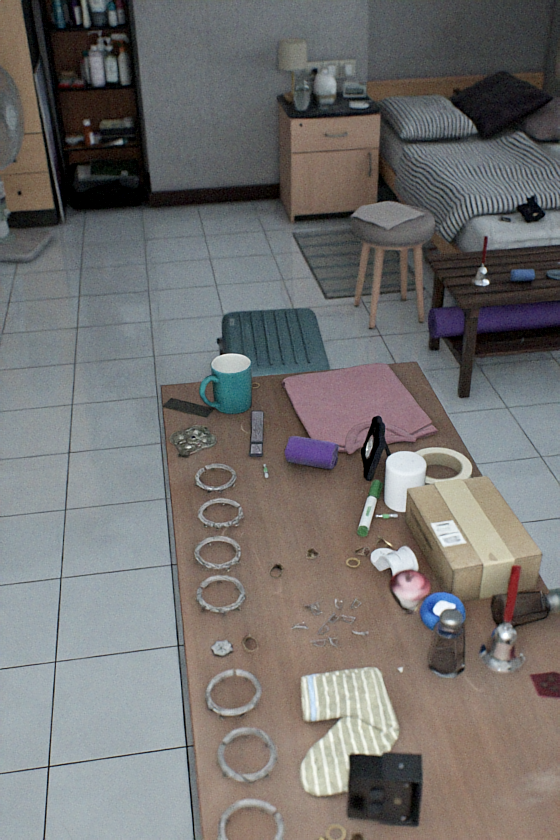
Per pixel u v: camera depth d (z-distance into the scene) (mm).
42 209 4576
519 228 3457
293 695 1193
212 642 1273
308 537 1458
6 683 2151
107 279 4075
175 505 1532
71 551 2541
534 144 4047
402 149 4286
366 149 4452
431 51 4955
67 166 4788
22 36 4116
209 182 4825
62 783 1923
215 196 4857
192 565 1407
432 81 5000
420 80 4986
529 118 4418
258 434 1697
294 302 3851
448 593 1325
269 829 1034
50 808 1874
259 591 1357
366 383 1833
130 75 4589
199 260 4240
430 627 1278
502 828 1031
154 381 3317
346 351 3485
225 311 3789
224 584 1370
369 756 1019
